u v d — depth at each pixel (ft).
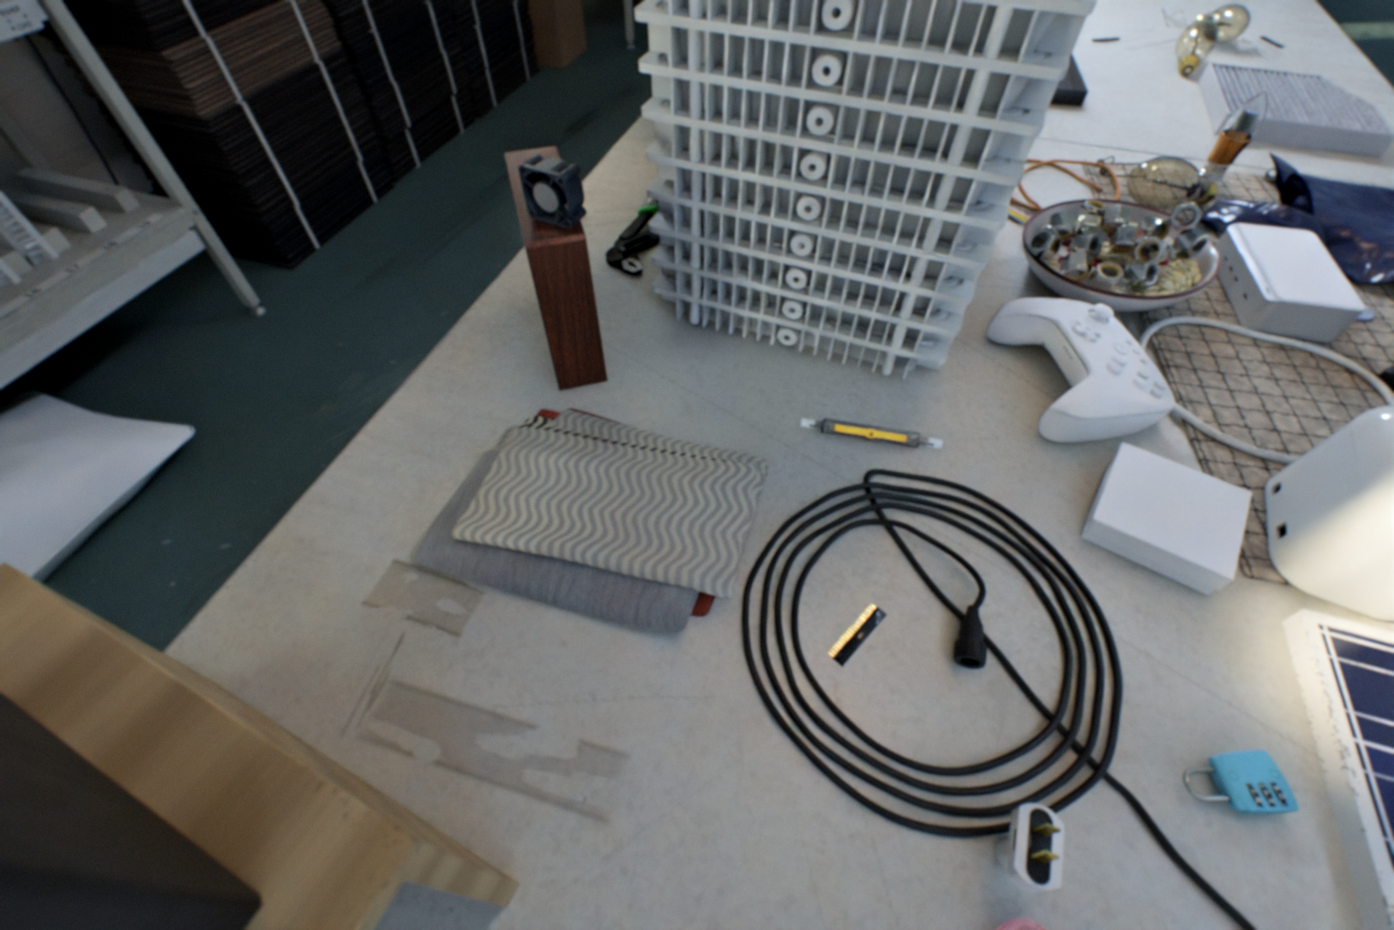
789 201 1.651
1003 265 2.262
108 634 0.841
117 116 4.447
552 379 1.897
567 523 1.475
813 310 1.873
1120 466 1.572
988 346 1.987
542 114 8.519
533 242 1.487
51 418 4.562
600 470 1.575
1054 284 2.038
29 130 5.467
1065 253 2.145
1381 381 1.833
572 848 1.134
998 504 1.587
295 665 1.346
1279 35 3.720
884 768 1.202
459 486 1.598
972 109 1.284
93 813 0.564
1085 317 1.854
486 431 1.766
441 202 7.081
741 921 1.066
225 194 5.750
